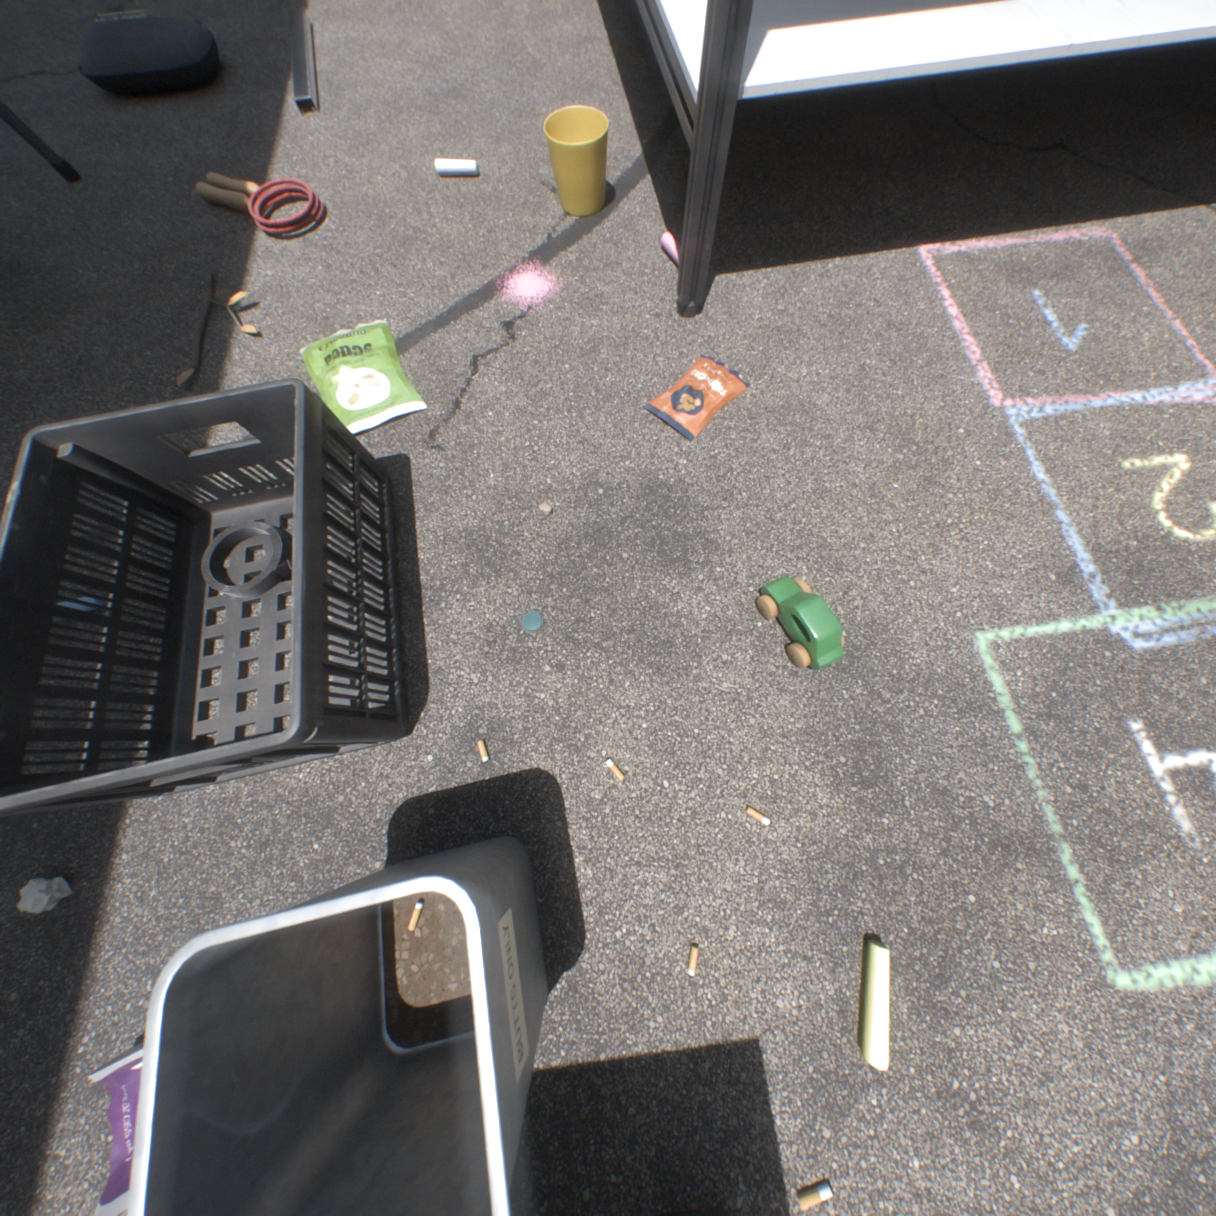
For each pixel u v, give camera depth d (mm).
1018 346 630
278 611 510
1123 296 657
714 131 464
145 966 411
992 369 618
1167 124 790
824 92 846
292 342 665
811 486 563
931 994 391
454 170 774
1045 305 655
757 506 555
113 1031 395
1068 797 439
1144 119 796
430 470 584
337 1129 309
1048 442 576
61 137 855
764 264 696
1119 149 770
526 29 948
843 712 471
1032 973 394
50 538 398
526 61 906
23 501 385
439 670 496
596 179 697
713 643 499
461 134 828
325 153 819
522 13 971
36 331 684
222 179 757
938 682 479
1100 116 802
